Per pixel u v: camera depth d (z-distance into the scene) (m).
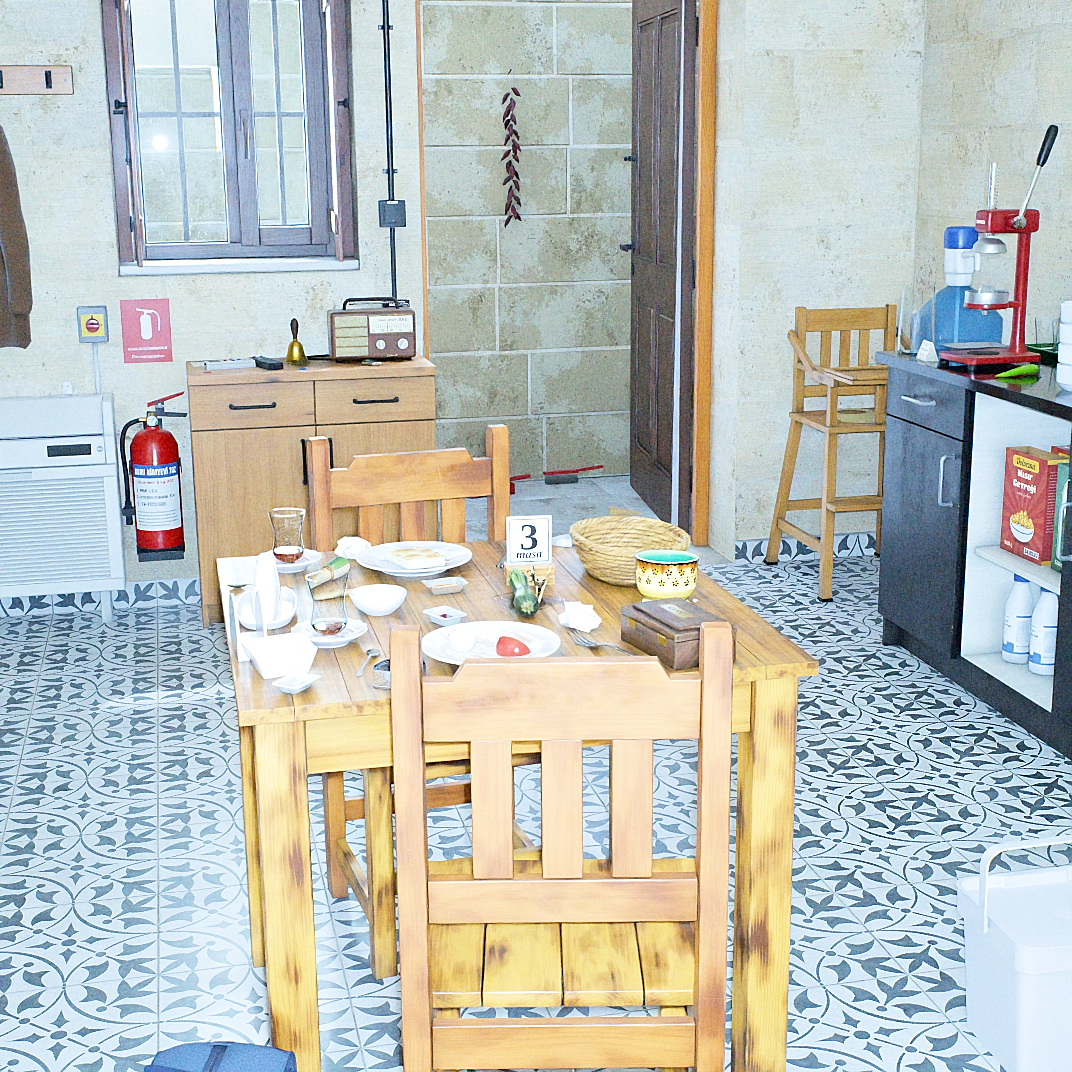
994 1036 2.582
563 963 2.015
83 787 3.729
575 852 1.860
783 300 5.466
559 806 1.846
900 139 5.430
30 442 4.797
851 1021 2.707
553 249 6.858
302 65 5.143
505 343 6.905
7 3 4.695
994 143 4.957
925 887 3.190
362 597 2.484
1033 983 2.457
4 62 4.730
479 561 2.759
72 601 5.136
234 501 4.860
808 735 4.012
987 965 2.572
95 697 4.339
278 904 2.134
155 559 4.997
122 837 3.456
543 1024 1.916
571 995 1.948
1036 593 4.259
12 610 5.099
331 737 2.109
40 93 4.753
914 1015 2.724
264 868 2.117
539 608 2.476
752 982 2.334
